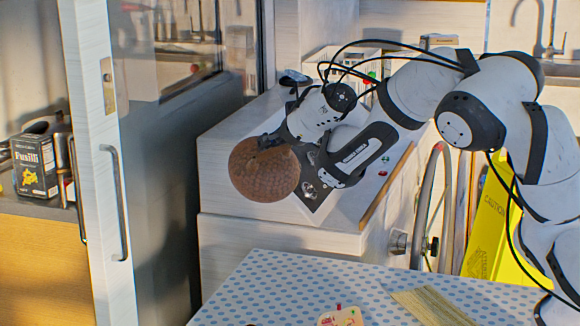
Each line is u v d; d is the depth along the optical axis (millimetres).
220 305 1898
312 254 2210
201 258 2342
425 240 2500
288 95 1752
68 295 2380
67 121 2596
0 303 2488
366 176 2570
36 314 2452
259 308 1882
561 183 1254
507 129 1248
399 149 2823
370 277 2021
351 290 1958
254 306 1891
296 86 1679
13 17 2773
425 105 1365
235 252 2294
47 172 2343
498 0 4117
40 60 2909
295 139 1716
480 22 4186
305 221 2198
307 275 2036
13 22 2776
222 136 2225
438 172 3253
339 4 4013
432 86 1325
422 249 2497
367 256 2243
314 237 2189
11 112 2821
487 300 1902
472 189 3966
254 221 2242
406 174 2717
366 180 2536
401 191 2658
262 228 2235
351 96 1569
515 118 1252
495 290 1947
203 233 2308
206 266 2346
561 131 1229
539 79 1302
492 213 2986
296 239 2210
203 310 1877
